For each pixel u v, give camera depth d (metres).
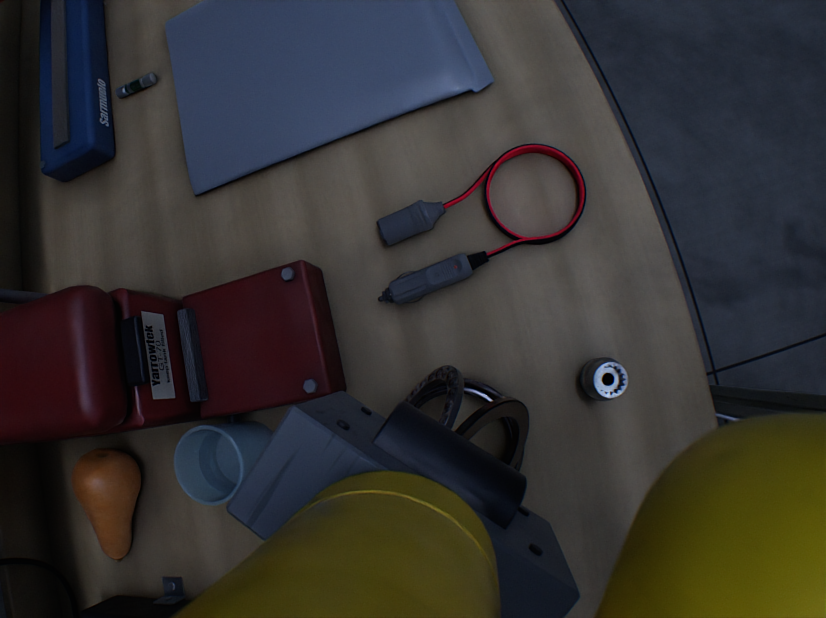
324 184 0.470
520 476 0.192
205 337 0.451
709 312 0.903
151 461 0.508
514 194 0.383
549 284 0.359
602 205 0.346
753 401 0.491
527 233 0.374
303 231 0.472
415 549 0.103
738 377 0.845
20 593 0.496
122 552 0.483
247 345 0.430
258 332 0.427
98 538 0.482
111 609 0.448
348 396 0.271
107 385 0.357
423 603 0.081
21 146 0.710
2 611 0.489
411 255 0.419
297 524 0.127
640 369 0.314
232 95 0.520
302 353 0.405
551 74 0.380
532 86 0.387
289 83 0.489
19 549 0.518
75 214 0.625
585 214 0.352
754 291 0.853
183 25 0.573
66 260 0.619
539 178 0.375
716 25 0.953
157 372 0.410
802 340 0.777
